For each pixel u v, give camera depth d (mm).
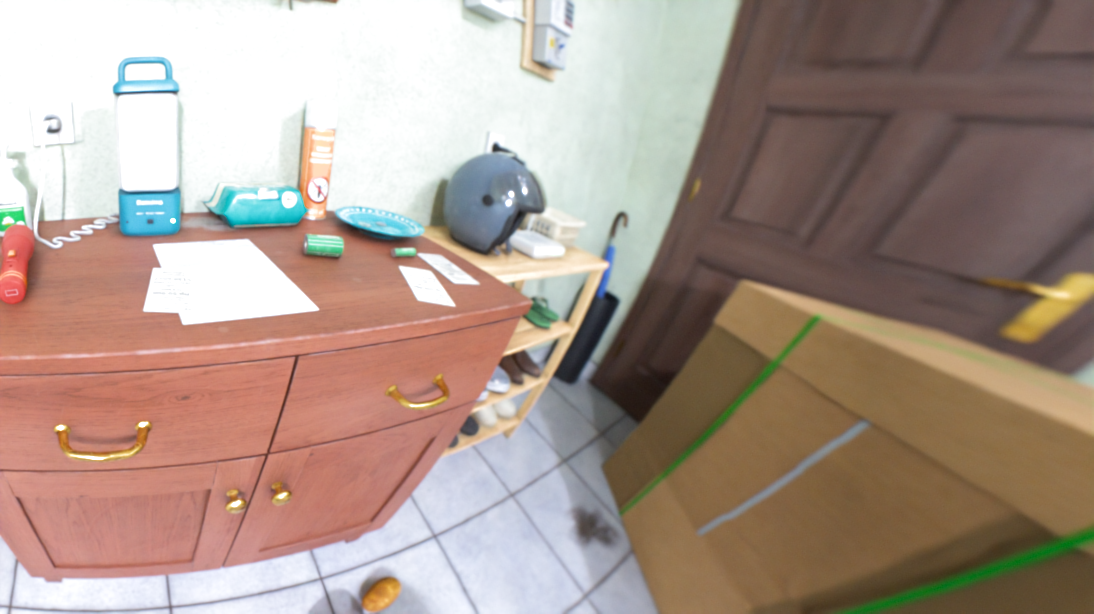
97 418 388
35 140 679
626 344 740
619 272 790
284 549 626
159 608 659
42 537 549
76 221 731
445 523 691
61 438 378
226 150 711
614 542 372
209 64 632
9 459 422
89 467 432
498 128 666
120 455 357
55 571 619
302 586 657
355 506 576
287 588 661
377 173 735
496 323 366
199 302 418
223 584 699
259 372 367
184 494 487
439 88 633
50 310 417
